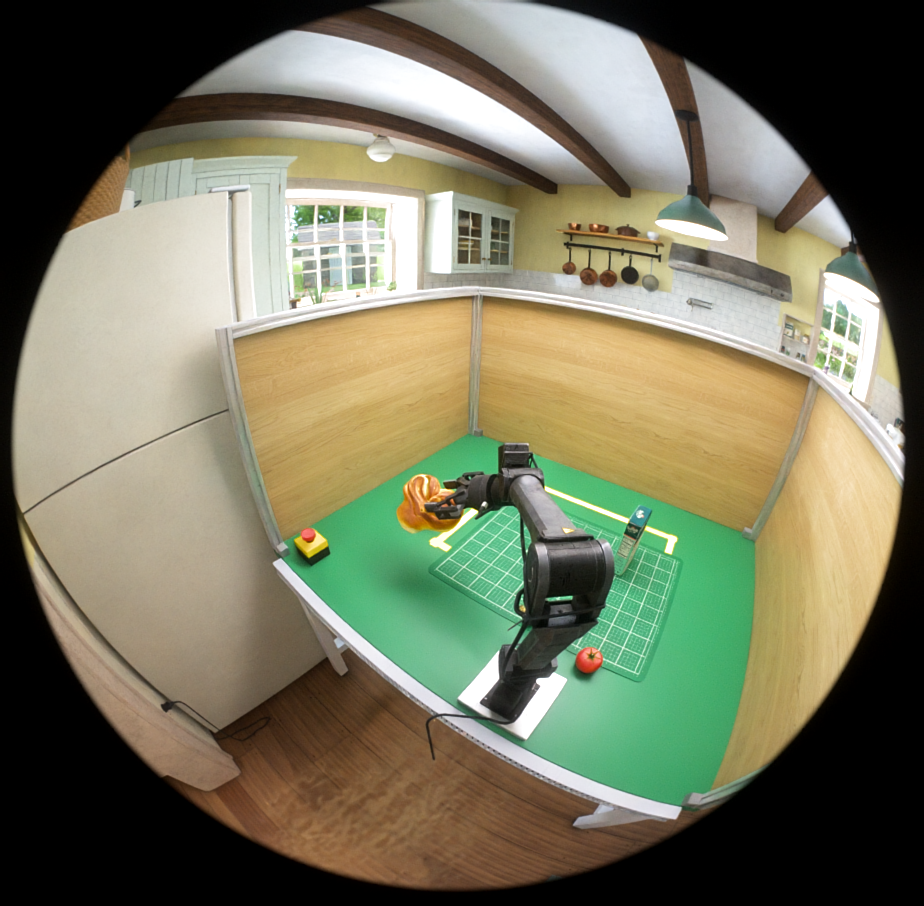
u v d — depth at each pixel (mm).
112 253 386
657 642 657
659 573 848
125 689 447
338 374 941
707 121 920
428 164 2647
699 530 992
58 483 400
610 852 503
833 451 486
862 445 347
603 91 1014
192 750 571
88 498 478
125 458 555
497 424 1487
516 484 572
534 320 1209
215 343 677
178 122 708
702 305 2827
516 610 359
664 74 581
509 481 592
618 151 1846
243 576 908
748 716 379
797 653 346
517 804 788
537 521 423
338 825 656
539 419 1352
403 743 1029
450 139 1937
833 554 370
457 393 1415
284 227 1474
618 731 483
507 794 832
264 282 1528
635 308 3351
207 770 611
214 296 633
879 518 238
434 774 914
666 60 478
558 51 732
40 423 339
